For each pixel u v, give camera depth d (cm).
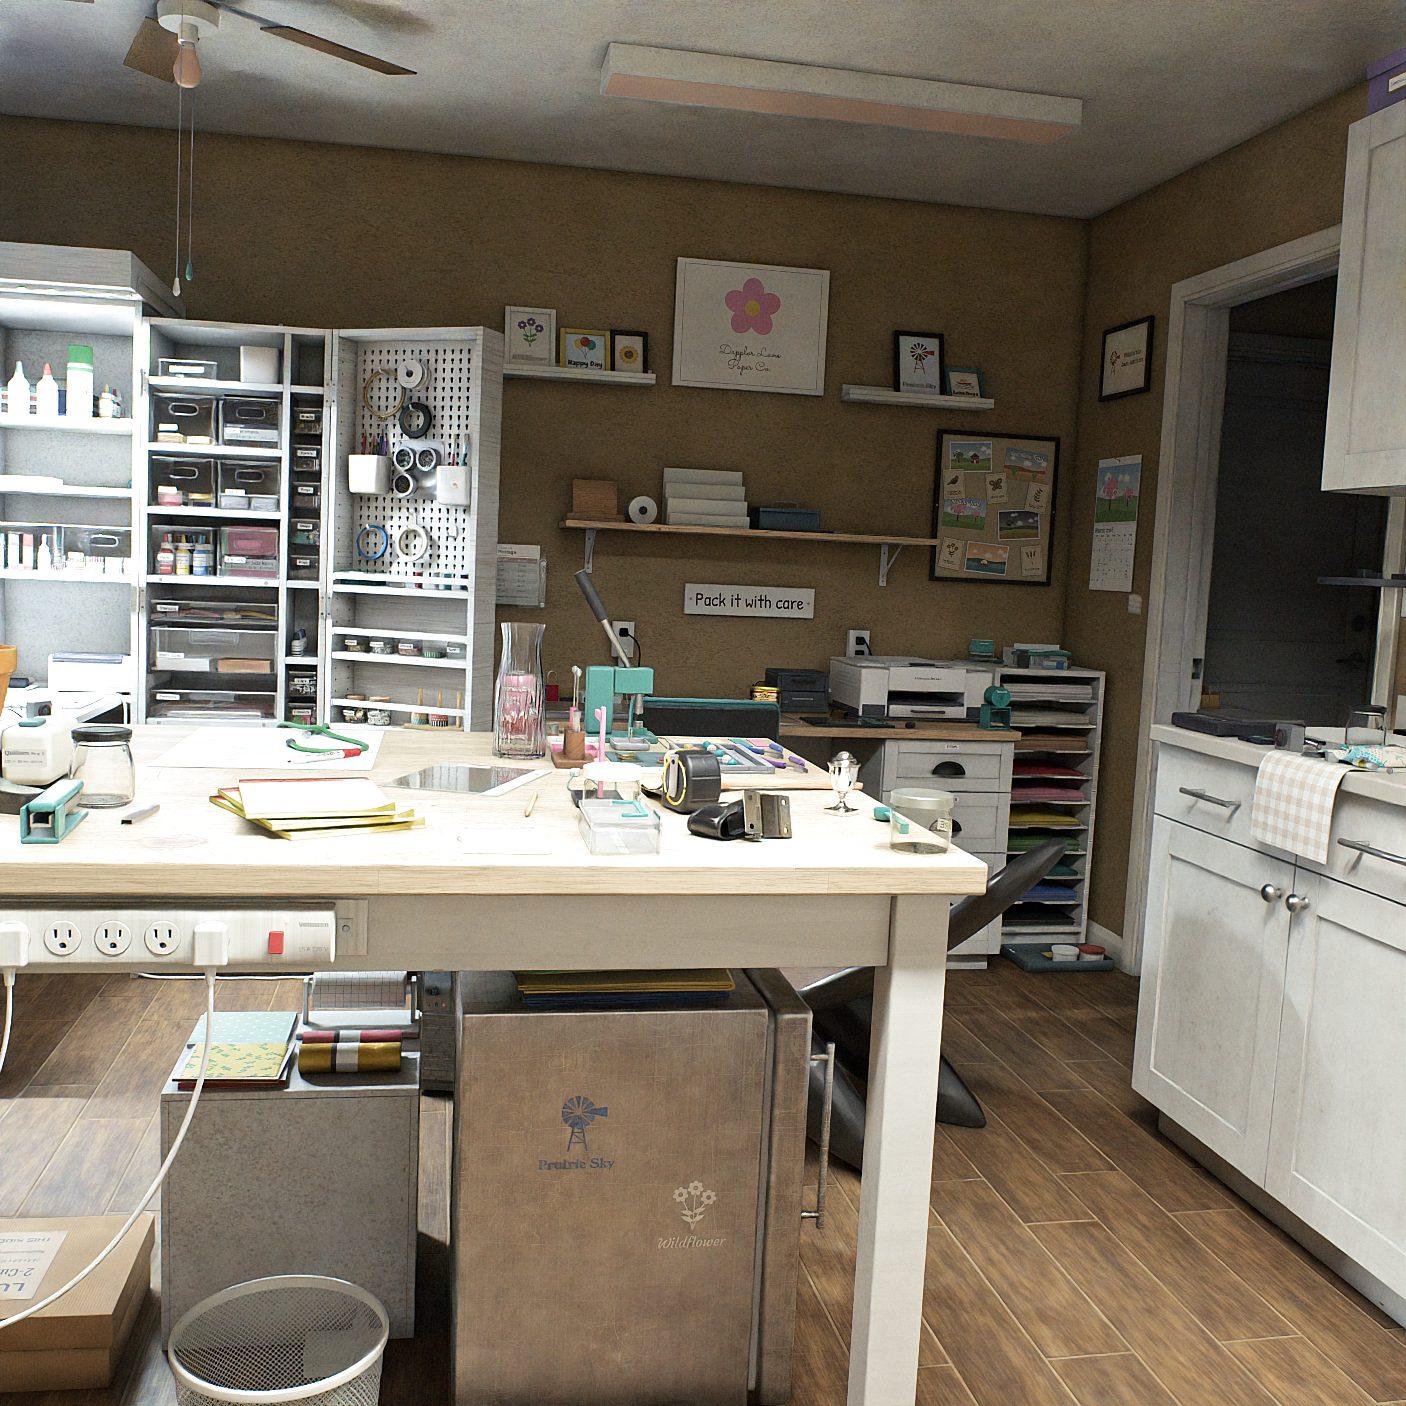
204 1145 196.8
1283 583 496.1
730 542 445.3
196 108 380.9
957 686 419.1
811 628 453.4
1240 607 493.8
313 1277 168.3
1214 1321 220.0
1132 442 425.4
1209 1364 207.5
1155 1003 286.5
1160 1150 287.0
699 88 330.0
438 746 212.4
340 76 350.6
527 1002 176.3
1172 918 282.4
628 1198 179.1
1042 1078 326.2
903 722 413.5
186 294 406.4
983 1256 238.8
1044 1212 256.5
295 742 203.4
